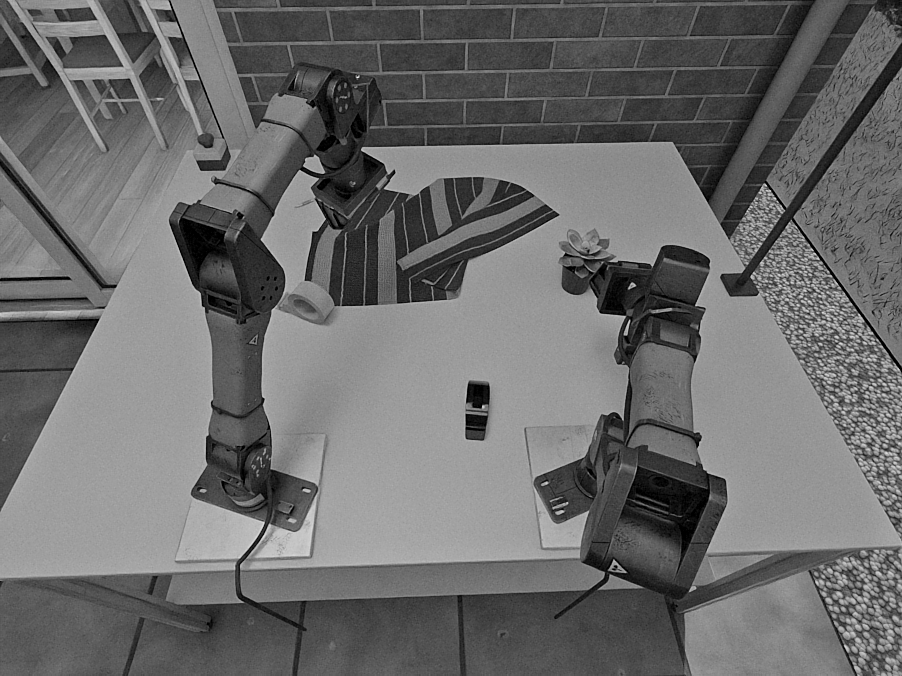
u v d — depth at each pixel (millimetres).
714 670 1289
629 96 1344
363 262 1088
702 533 394
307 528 729
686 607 1295
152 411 863
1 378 1841
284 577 1215
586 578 1214
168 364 924
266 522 704
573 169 1310
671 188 1260
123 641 1327
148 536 734
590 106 1363
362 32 1192
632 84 1318
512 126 1402
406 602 1385
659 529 423
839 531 739
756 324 985
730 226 1736
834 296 2101
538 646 1321
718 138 1456
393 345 952
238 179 521
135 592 1015
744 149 1413
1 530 739
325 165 689
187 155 1349
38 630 1342
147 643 1324
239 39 1195
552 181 1277
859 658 1306
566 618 1361
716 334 969
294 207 1211
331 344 953
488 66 1267
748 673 1285
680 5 1170
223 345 583
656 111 1381
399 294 1030
